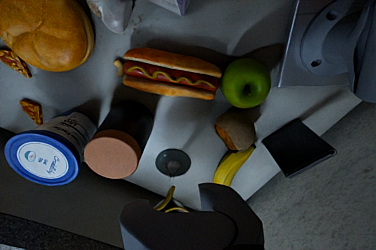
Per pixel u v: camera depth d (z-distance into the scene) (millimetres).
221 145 402
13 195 324
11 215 304
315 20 271
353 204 311
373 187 301
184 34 297
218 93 346
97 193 411
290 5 281
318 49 280
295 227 370
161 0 137
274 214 423
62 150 269
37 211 325
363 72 223
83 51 275
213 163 425
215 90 314
